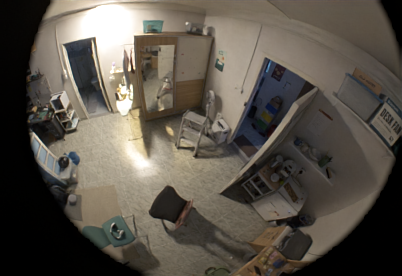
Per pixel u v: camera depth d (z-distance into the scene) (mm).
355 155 650
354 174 608
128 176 1515
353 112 571
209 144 2581
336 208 669
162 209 980
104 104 2643
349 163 699
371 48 340
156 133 2476
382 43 190
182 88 2748
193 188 1709
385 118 306
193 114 2201
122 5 1396
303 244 485
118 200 1096
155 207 974
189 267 533
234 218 1347
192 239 962
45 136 926
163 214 931
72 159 1130
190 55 2375
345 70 743
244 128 3213
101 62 1754
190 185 1744
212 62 2645
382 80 388
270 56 1478
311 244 453
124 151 1869
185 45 2182
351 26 348
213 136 2633
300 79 2328
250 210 1480
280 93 2838
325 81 956
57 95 1140
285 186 1203
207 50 2526
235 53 2021
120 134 2137
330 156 927
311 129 1145
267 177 1356
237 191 1782
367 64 506
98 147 1667
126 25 1704
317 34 877
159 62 2060
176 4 1932
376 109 422
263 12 1258
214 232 1113
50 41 679
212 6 1819
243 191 1791
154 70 2089
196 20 2483
